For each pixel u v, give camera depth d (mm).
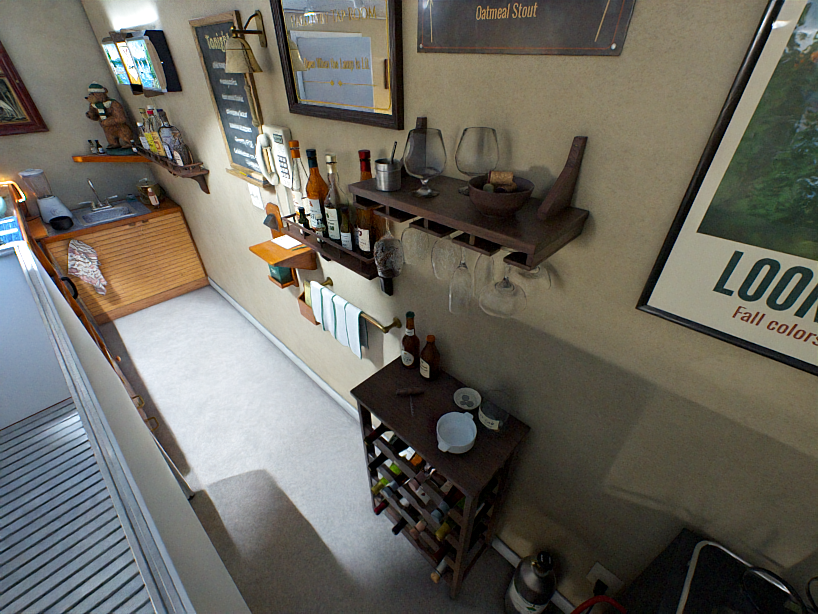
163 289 3169
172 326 2905
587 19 576
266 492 1787
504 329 997
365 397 1189
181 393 2321
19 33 2410
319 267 1649
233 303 3089
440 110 845
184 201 2859
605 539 1068
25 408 1168
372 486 1562
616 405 847
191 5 1463
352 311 1436
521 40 657
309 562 1536
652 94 562
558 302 840
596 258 733
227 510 1716
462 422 1078
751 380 631
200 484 1823
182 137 2236
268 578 1490
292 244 1605
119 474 441
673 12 508
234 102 1535
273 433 2068
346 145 1143
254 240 2104
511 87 709
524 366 1003
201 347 2690
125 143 2868
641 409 805
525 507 1294
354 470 1878
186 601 337
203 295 3282
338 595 1441
